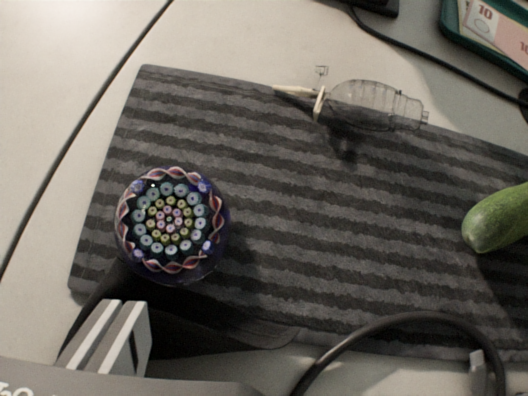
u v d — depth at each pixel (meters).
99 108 0.304
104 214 0.271
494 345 0.259
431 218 0.289
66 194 0.278
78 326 0.241
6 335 0.239
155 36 0.333
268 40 0.339
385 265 0.275
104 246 0.264
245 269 0.267
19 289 0.251
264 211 0.281
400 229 0.284
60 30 0.331
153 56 0.325
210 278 0.263
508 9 0.392
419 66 0.344
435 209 0.292
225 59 0.328
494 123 0.331
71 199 0.277
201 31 0.337
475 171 0.307
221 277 0.264
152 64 0.322
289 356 0.253
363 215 0.286
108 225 0.269
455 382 0.252
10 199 0.273
